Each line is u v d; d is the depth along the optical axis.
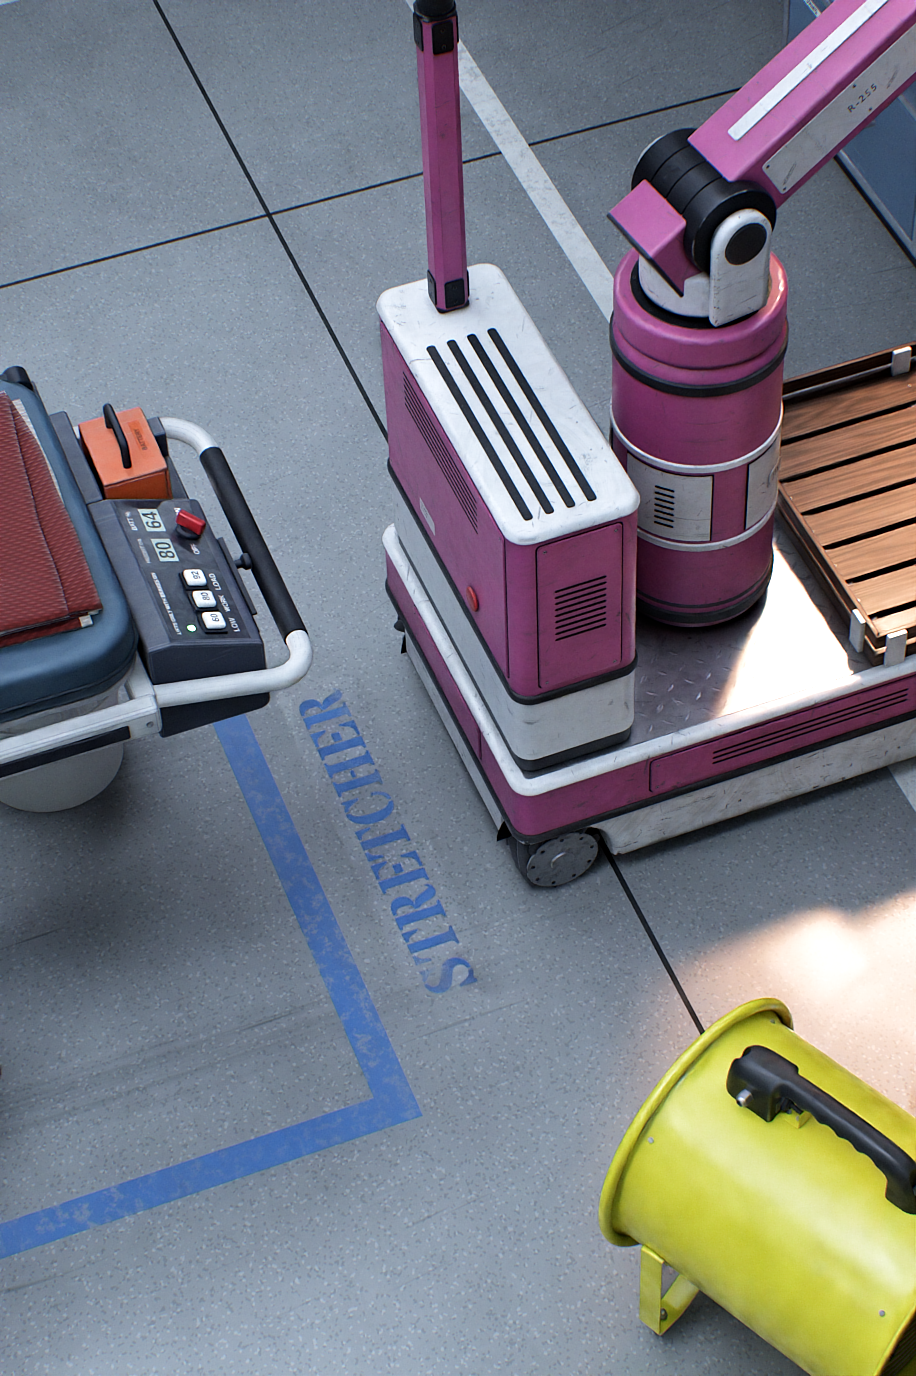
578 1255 3.681
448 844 4.120
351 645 4.374
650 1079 3.850
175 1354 3.608
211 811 4.174
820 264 4.905
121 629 3.326
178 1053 3.903
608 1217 3.439
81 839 4.148
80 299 4.910
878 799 4.146
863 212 4.990
